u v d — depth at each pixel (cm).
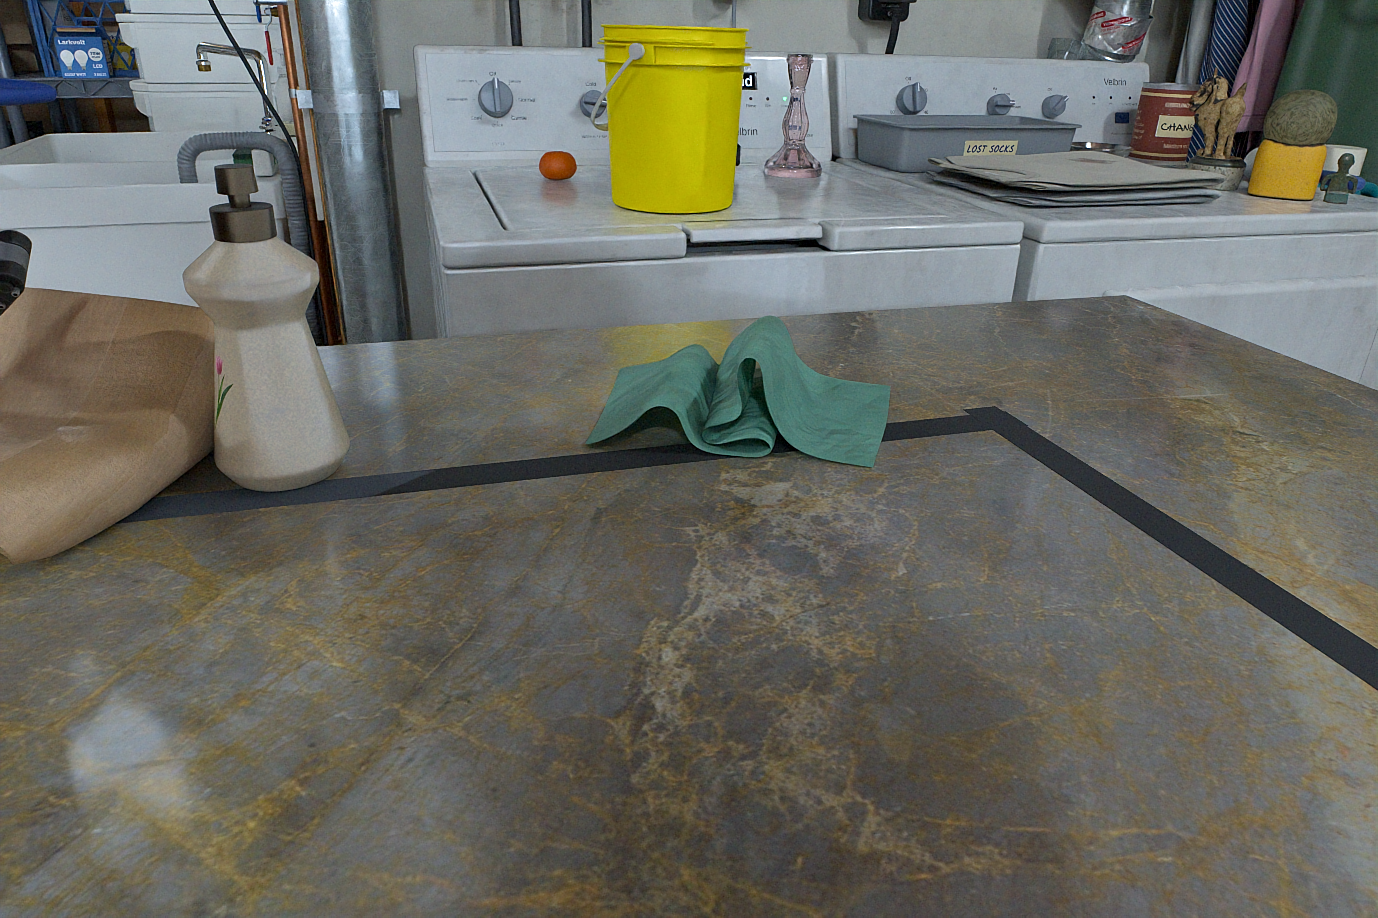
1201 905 28.0
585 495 51.9
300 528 47.7
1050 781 32.7
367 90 138.8
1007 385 70.2
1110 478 55.7
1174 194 121.9
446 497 51.3
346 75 136.1
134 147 222.6
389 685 36.5
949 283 109.1
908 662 38.8
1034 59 168.2
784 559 46.1
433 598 42.2
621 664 38.2
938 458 57.7
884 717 35.6
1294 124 127.2
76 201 148.5
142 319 53.4
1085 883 28.7
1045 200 117.4
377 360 71.8
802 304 104.5
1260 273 122.3
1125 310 91.1
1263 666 39.0
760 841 29.9
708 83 100.0
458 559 45.3
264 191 156.2
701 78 99.4
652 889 28.1
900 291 107.6
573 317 97.1
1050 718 35.7
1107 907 27.9
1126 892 28.4
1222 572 45.9
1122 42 170.3
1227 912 27.8
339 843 29.4
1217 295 117.0
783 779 32.5
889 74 159.7
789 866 29.1
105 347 51.8
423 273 164.1
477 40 151.0
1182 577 45.5
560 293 95.6
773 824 30.6
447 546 46.4
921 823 30.8
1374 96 166.2
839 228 101.9
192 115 229.5
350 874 28.3
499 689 36.5
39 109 346.3
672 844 29.7
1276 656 39.7
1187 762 33.7
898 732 34.8
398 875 28.3
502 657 38.4
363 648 38.7
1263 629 41.5
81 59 282.0
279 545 46.1
